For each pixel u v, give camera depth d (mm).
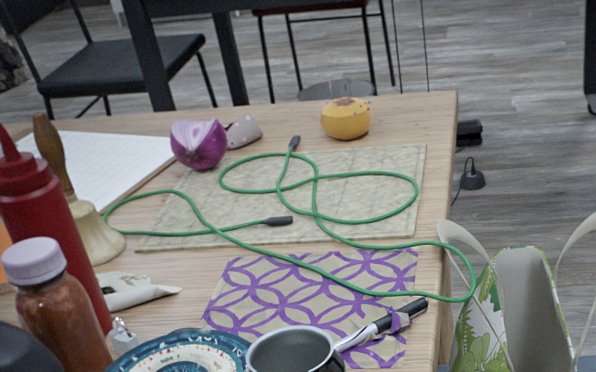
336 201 959
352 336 731
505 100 3200
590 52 2838
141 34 2235
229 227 926
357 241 887
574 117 3000
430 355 717
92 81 2427
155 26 4619
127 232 951
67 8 5177
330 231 893
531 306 1090
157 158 1116
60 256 609
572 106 3082
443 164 1015
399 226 895
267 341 559
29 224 701
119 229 971
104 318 784
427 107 1168
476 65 3548
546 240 2340
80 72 2491
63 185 879
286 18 3283
